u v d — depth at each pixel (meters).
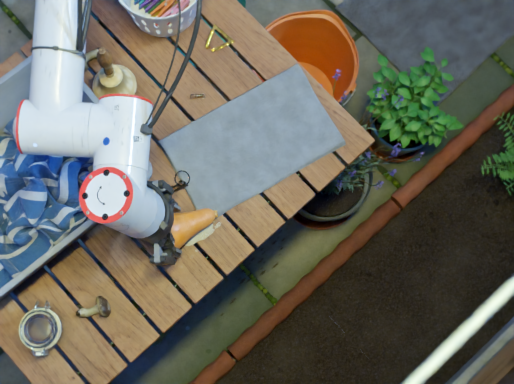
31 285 1.446
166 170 1.489
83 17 1.168
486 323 2.055
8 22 2.329
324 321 2.060
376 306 2.064
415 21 2.312
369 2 2.321
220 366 1.992
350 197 2.036
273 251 2.185
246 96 1.515
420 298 2.072
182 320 2.149
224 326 2.145
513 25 2.303
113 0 1.559
